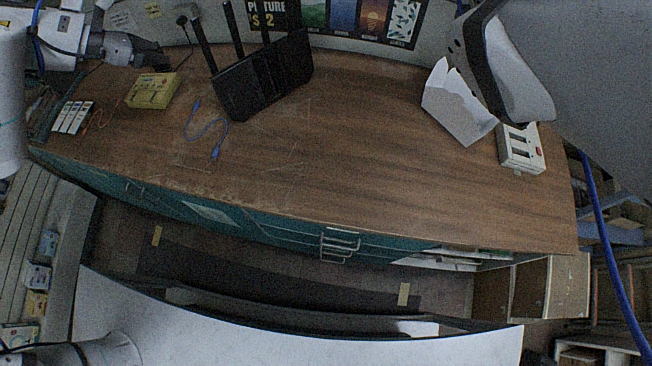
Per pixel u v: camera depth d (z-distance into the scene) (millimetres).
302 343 494
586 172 117
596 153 79
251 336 498
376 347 488
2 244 690
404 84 716
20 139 183
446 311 1155
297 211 571
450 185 594
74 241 1073
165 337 480
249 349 485
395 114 672
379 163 616
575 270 675
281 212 570
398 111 676
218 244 1302
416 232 552
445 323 890
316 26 694
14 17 123
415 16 583
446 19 561
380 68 740
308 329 970
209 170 609
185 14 639
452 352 470
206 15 684
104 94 741
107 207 1365
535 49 98
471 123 549
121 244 1274
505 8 117
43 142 653
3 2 116
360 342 494
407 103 687
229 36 772
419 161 618
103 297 501
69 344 289
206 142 640
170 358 458
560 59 81
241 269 1253
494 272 1033
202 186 593
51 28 177
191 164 616
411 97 697
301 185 594
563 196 577
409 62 752
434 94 598
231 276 1237
